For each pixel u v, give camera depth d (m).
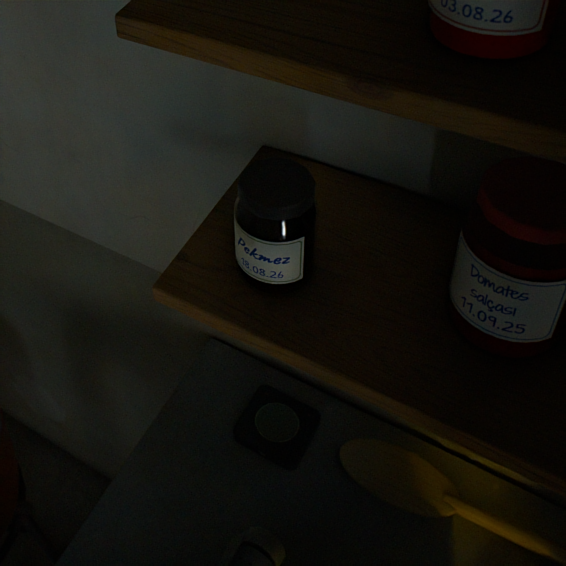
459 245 0.672
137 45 0.976
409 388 0.679
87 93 1.092
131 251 1.262
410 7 0.554
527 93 0.470
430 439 1.083
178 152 1.048
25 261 1.510
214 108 0.959
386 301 0.748
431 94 0.481
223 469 1.092
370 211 0.836
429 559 0.971
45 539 1.692
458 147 0.784
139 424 1.634
